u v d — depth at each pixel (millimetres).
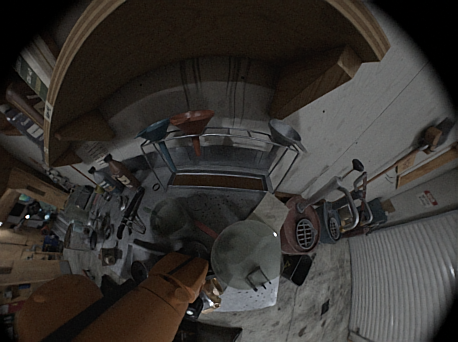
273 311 607
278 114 148
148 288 55
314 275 778
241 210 329
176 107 172
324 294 540
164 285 71
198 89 129
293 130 153
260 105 164
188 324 485
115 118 120
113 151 249
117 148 246
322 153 235
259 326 496
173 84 101
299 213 435
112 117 109
